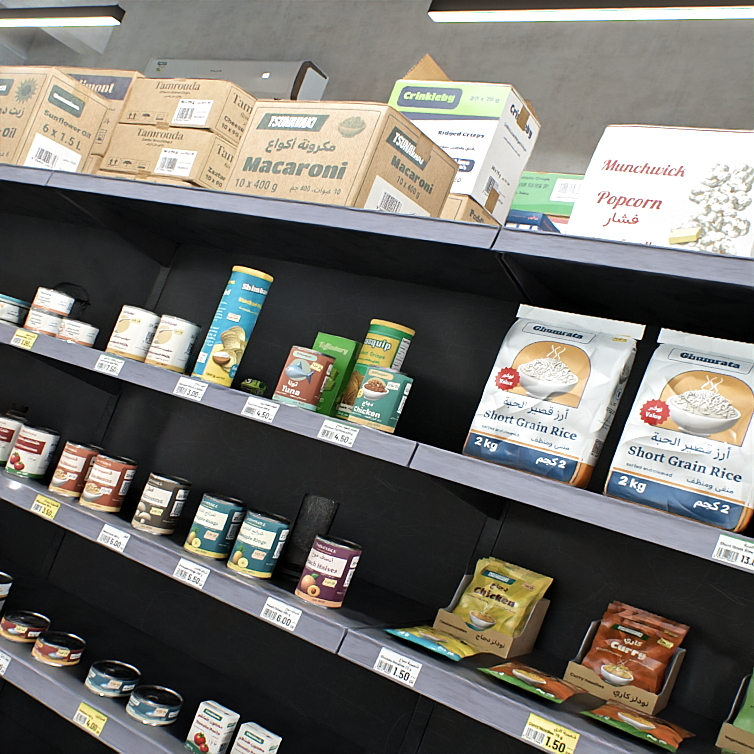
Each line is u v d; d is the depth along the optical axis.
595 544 1.437
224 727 1.312
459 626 1.350
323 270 1.845
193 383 1.442
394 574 1.601
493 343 1.612
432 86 1.901
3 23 4.258
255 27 4.917
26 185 1.875
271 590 1.311
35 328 1.731
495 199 1.890
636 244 1.126
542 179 3.359
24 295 2.311
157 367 1.493
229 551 1.524
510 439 1.195
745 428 1.048
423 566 1.577
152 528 1.482
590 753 1.010
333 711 1.597
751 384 1.063
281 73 4.409
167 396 1.978
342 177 1.458
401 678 1.142
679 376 1.100
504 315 1.615
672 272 1.091
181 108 2.314
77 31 5.355
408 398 1.673
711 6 2.468
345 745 1.532
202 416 1.914
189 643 1.789
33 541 2.080
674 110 3.588
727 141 1.555
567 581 1.446
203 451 1.889
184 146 2.269
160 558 1.389
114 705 1.419
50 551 2.043
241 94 2.293
